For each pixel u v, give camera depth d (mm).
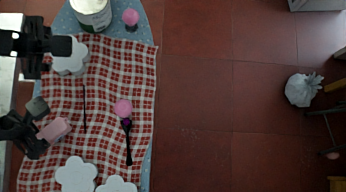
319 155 1832
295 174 1805
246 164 1791
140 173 893
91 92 929
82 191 827
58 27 963
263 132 1840
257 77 1908
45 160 875
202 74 1879
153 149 1761
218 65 1900
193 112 1826
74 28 967
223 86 1875
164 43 1897
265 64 1931
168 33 1913
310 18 2037
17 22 930
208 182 1750
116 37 973
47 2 1885
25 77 686
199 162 1769
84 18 865
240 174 1776
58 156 881
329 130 1701
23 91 1758
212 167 1770
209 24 1952
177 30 1923
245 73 1906
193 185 1739
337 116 1908
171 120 1804
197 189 1736
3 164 840
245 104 1865
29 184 857
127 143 891
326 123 1890
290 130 1858
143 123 924
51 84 922
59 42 640
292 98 1820
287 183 1789
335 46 2012
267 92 1894
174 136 1787
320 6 1967
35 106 717
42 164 872
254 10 2005
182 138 1789
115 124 916
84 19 872
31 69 683
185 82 1858
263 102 1878
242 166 1786
